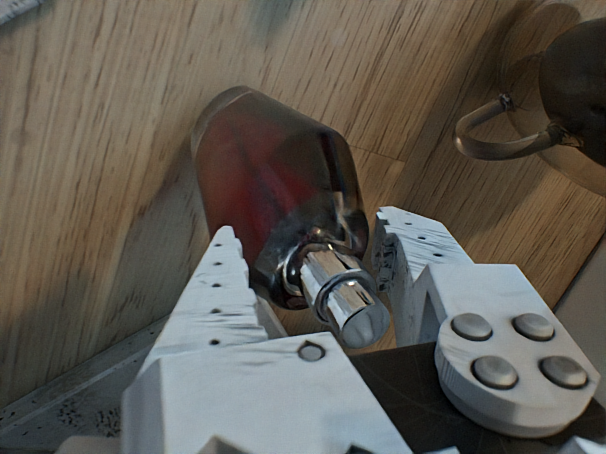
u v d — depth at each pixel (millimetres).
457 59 251
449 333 78
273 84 225
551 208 328
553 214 332
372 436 65
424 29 237
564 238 348
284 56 221
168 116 216
